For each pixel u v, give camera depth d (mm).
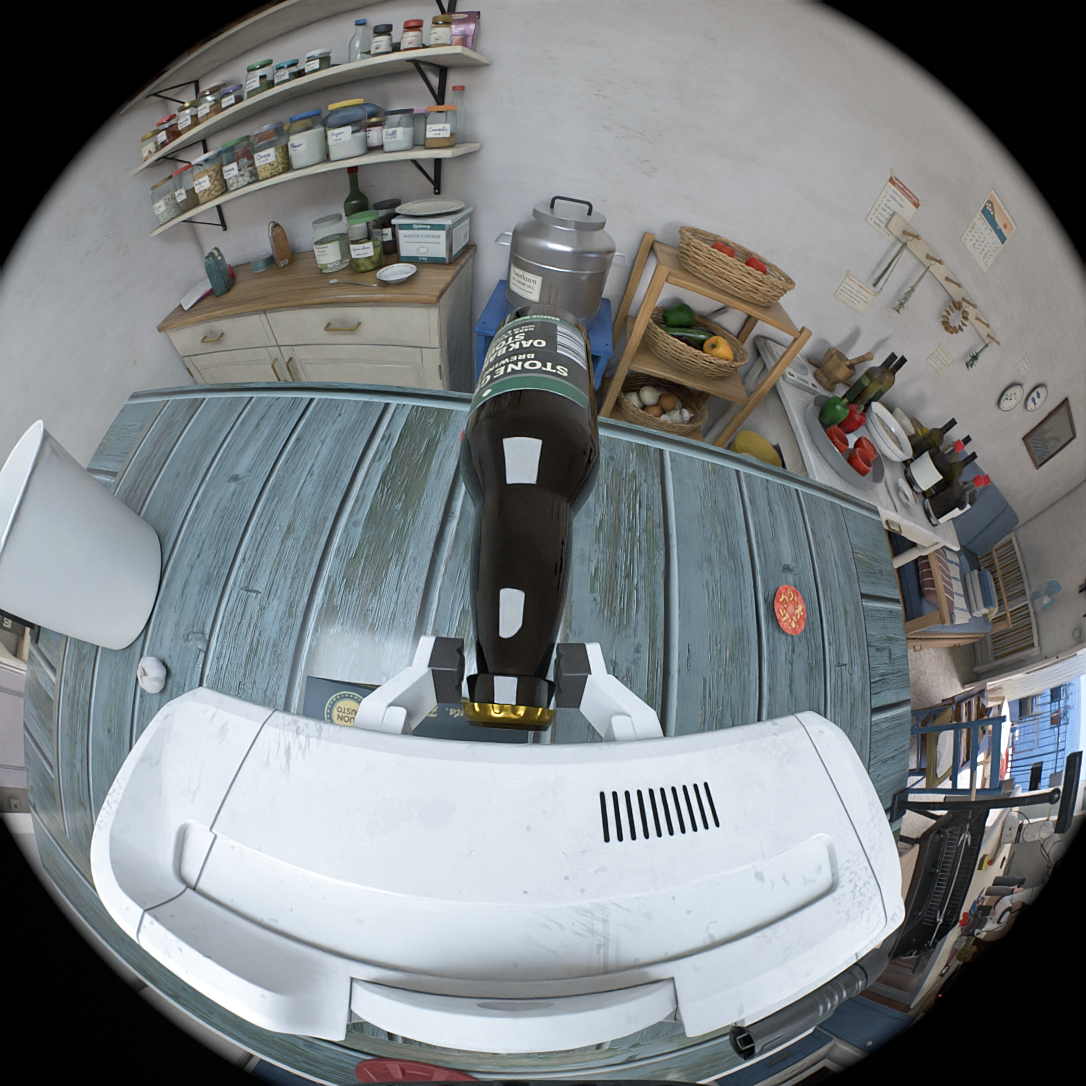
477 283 981
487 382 158
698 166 530
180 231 480
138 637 283
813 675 418
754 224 639
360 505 425
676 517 488
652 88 343
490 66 313
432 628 380
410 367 923
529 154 572
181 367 818
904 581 1255
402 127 375
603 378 1285
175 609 317
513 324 182
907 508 783
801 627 422
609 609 419
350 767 60
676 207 664
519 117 466
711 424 1441
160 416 430
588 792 63
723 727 375
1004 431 752
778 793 59
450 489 453
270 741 59
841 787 56
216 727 56
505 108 440
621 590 431
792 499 550
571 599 418
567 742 350
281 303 650
